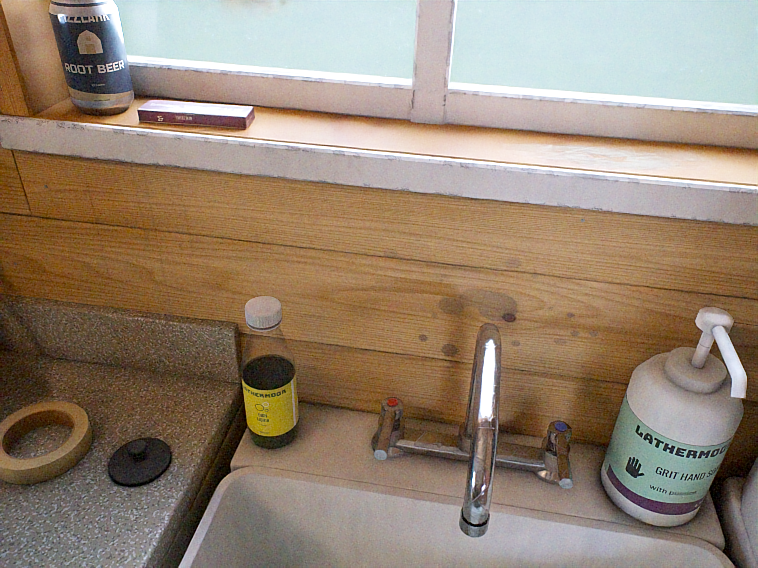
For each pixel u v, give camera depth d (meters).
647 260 0.675
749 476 0.740
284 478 0.765
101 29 0.664
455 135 0.701
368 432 0.828
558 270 0.699
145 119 0.698
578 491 0.762
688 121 0.684
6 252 0.817
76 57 0.670
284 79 0.731
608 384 0.776
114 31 0.678
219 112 0.693
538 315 0.736
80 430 0.745
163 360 0.852
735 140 0.687
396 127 0.716
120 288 0.819
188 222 0.746
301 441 0.812
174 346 0.834
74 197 0.753
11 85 0.687
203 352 0.832
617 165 0.643
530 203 0.652
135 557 0.641
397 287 0.747
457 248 0.705
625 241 0.668
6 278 0.842
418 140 0.685
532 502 0.747
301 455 0.793
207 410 0.811
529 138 0.700
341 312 0.781
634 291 0.698
